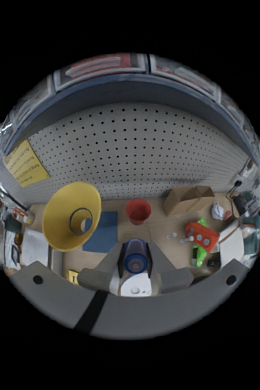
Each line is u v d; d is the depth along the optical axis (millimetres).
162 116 127
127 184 324
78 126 137
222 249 149
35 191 310
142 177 296
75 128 139
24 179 216
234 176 239
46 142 141
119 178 296
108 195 380
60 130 130
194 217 324
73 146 178
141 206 333
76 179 283
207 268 168
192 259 213
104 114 125
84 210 213
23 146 104
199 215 326
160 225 325
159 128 154
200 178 294
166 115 123
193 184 330
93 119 131
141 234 310
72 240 137
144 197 406
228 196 361
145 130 161
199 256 182
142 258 54
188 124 128
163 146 195
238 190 386
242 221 144
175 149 199
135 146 199
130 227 330
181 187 278
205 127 116
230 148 127
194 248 232
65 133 142
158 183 324
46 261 156
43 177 240
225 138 108
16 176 180
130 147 201
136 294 147
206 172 260
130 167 258
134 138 180
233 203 318
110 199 409
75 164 229
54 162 205
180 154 211
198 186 277
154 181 314
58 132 132
